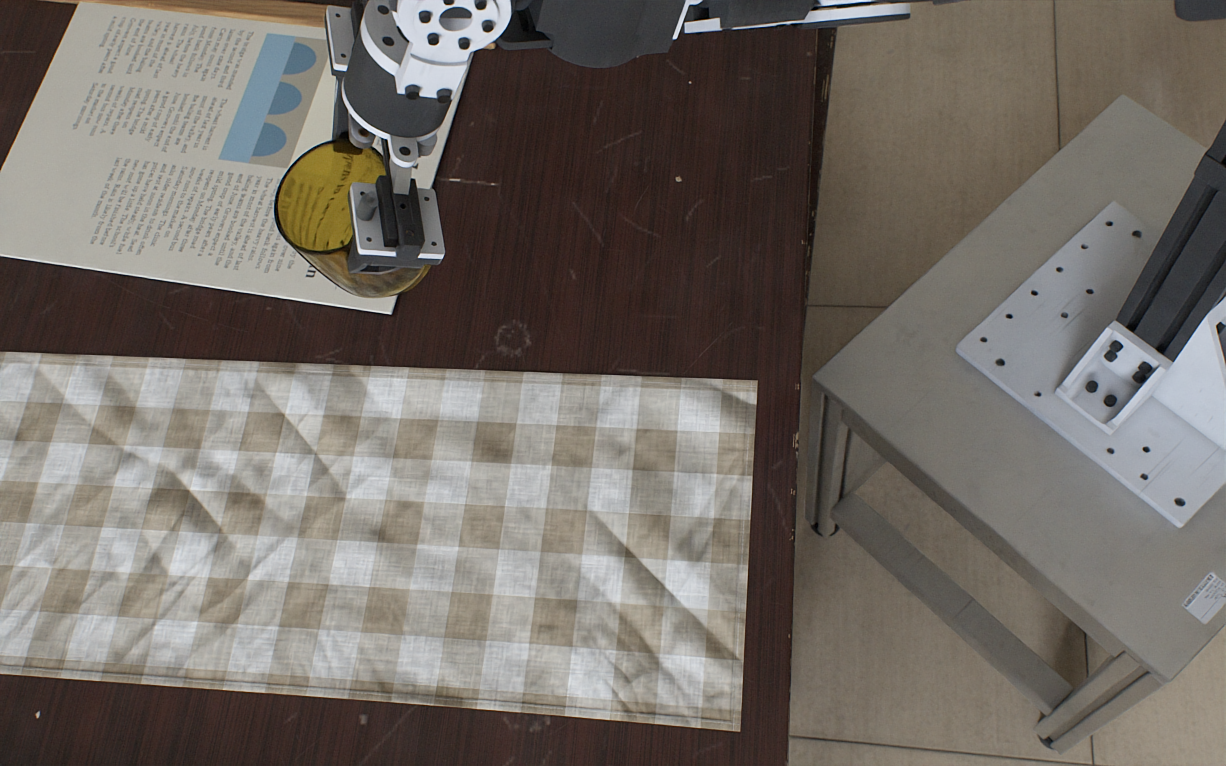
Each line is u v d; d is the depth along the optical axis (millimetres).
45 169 1088
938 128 1851
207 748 869
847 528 1497
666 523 887
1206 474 1108
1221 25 1854
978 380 1182
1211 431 1110
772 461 896
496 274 992
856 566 1603
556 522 899
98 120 1102
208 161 1068
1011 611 1554
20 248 1057
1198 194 908
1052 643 1533
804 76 1028
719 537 877
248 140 1072
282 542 923
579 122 1041
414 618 885
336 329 992
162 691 890
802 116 1012
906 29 1930
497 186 1026
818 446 1352
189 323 1013
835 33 1413
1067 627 1538
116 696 893
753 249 969
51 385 1005
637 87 1047
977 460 1151
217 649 896
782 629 846
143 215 1054
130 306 1027
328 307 1001
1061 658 1524
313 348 988
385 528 916
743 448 902
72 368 1009
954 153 1830
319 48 1102
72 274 1048
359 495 929
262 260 1020
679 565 873
